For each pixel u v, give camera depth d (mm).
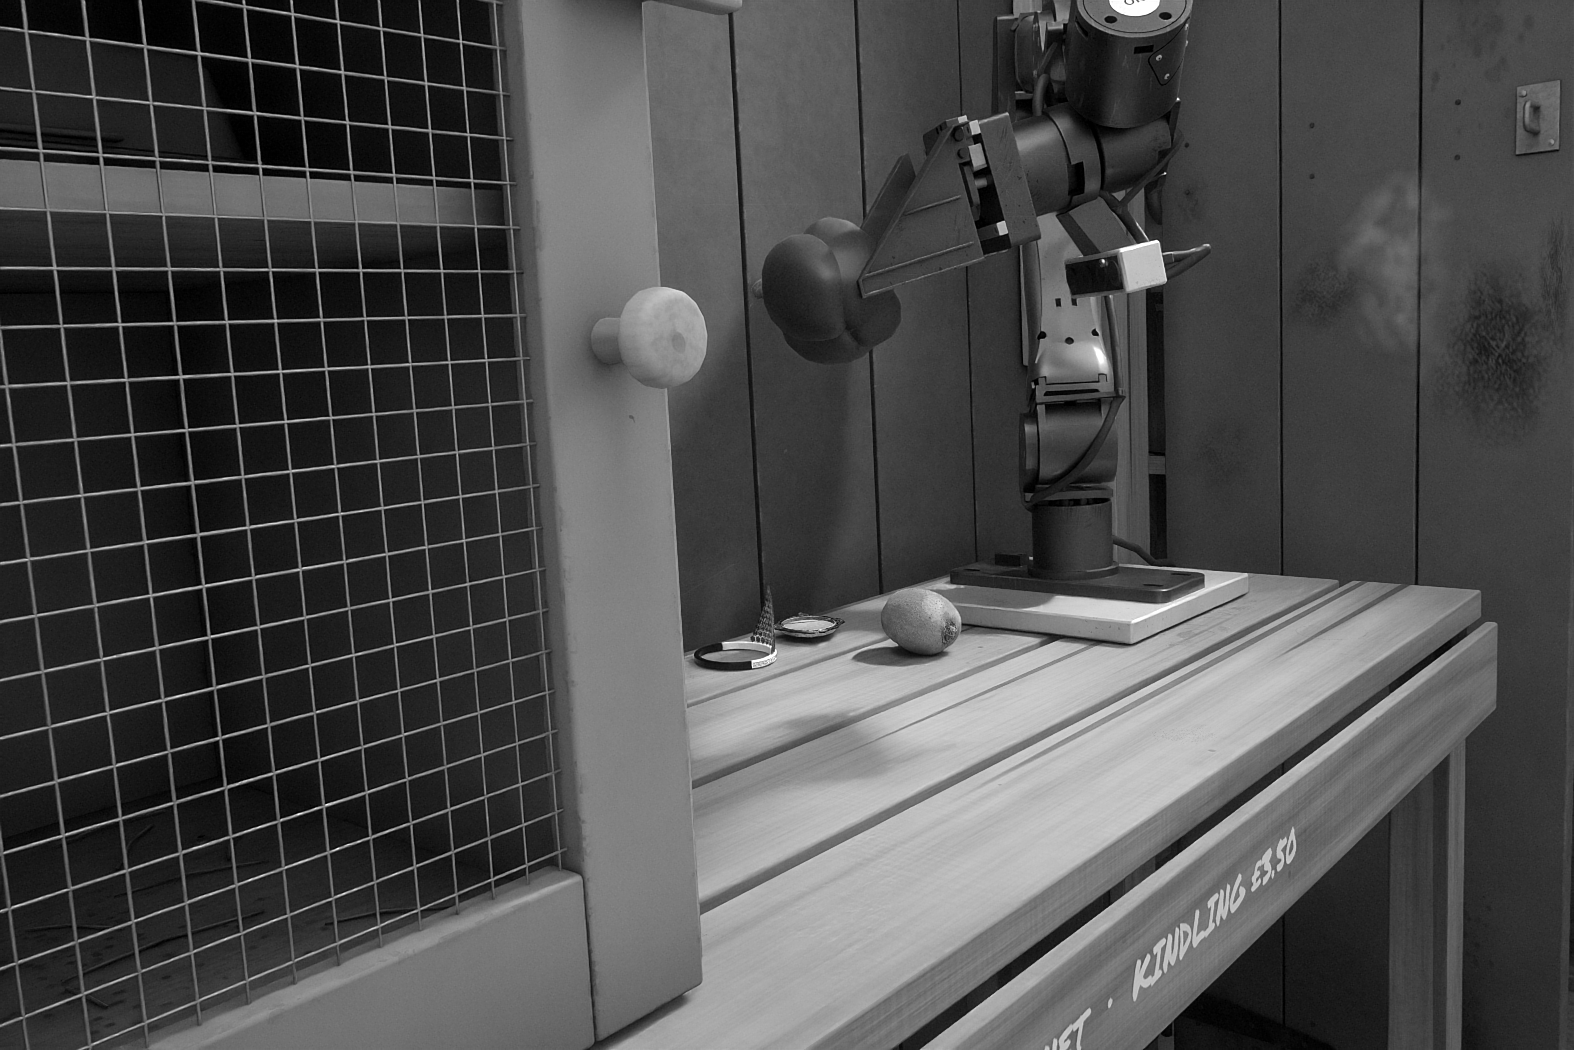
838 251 744
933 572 1230
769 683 855
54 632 609
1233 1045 1543
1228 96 1404
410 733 365
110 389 623
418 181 499
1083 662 869
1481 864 1309
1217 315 1444
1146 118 736
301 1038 336
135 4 623
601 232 399
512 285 391
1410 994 1047
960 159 729
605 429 404
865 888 530
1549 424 1215
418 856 548
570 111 388
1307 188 1354
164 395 642
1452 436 1279
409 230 391
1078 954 518
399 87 499
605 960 414
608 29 398
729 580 1020
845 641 963
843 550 1126
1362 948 1411
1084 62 721
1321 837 727
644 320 375
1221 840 621
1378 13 1281
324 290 550
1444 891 1020
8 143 444
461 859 540
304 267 519
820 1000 442
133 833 592
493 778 518
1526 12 1188
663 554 425
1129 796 618
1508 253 1223
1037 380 1050
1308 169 1350
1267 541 1434
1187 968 598
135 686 638
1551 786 1253
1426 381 1291
